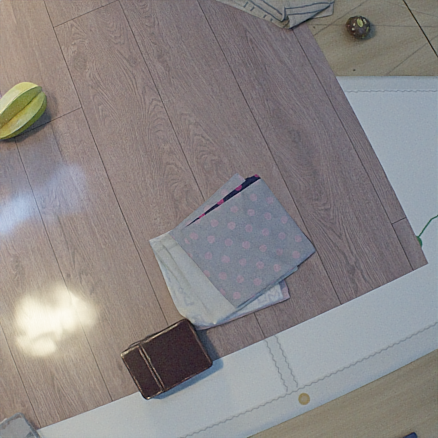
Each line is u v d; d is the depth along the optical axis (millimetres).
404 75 958
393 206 912
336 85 955
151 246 899
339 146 934
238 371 869
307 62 964
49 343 882
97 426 856
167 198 923
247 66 965
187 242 892
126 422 857
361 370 864
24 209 926
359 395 857
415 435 835
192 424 854
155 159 937
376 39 973
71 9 998
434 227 905
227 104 952
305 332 878
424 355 866
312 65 963
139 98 958
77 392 866
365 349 870
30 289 900
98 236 914
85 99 961
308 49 969
